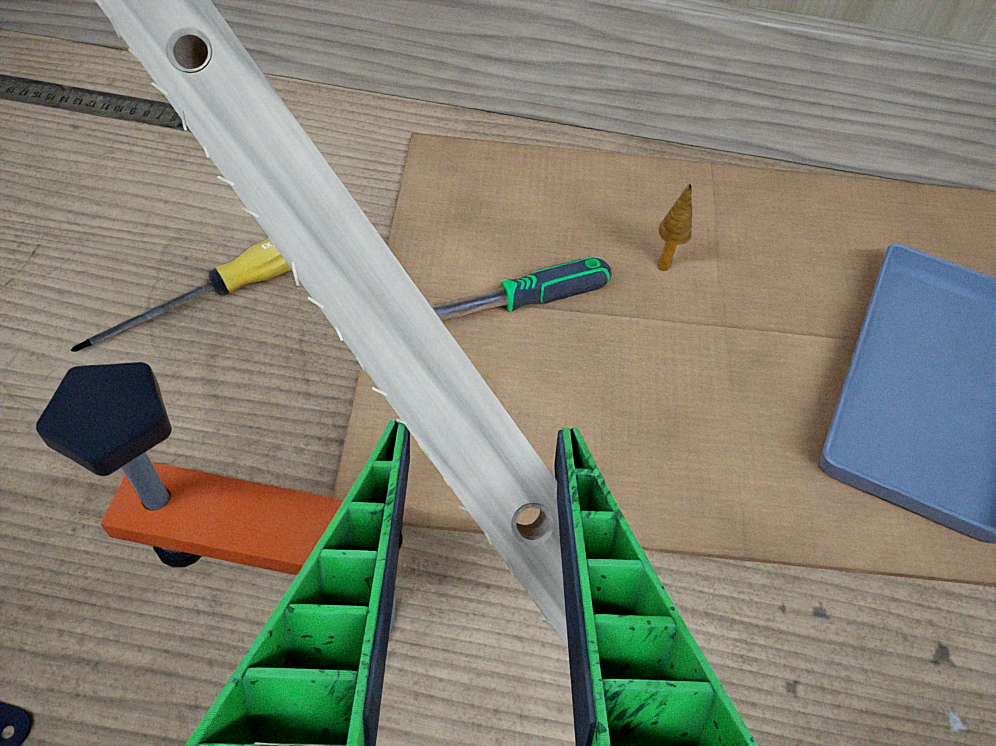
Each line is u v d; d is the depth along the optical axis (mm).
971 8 519
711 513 440
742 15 533
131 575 409
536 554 210
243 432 457
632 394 480
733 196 579
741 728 142
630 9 539
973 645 412
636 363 493
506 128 613
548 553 210
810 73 551
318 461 450
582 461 206
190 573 411
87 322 493
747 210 572
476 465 209
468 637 401
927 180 599
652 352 498
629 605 180
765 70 555
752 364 497
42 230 532
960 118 557
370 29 585
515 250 539
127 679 381
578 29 557
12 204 543
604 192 574
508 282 498
